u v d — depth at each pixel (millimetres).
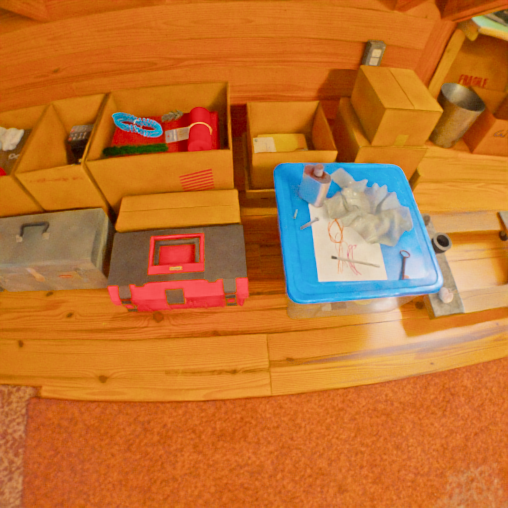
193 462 866
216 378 1005
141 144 1023
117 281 937
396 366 1043
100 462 840
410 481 848
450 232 1217
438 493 825
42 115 1112
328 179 880
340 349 1069
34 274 968
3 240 952
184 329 1080
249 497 823
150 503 794
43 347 1009
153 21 986
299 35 1096
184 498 810
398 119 992
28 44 955
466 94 1485
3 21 847
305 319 1118
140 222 1061
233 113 1425
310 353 1059
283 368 1031
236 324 1098
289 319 1115
